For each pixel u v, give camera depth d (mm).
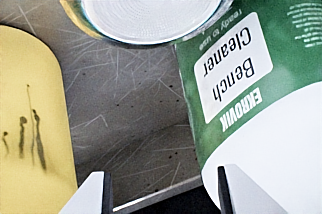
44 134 437
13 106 436
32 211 392
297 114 366
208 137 408
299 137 363
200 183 545
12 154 413
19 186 401
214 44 425
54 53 503
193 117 429
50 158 429
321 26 389
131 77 529
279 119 370
